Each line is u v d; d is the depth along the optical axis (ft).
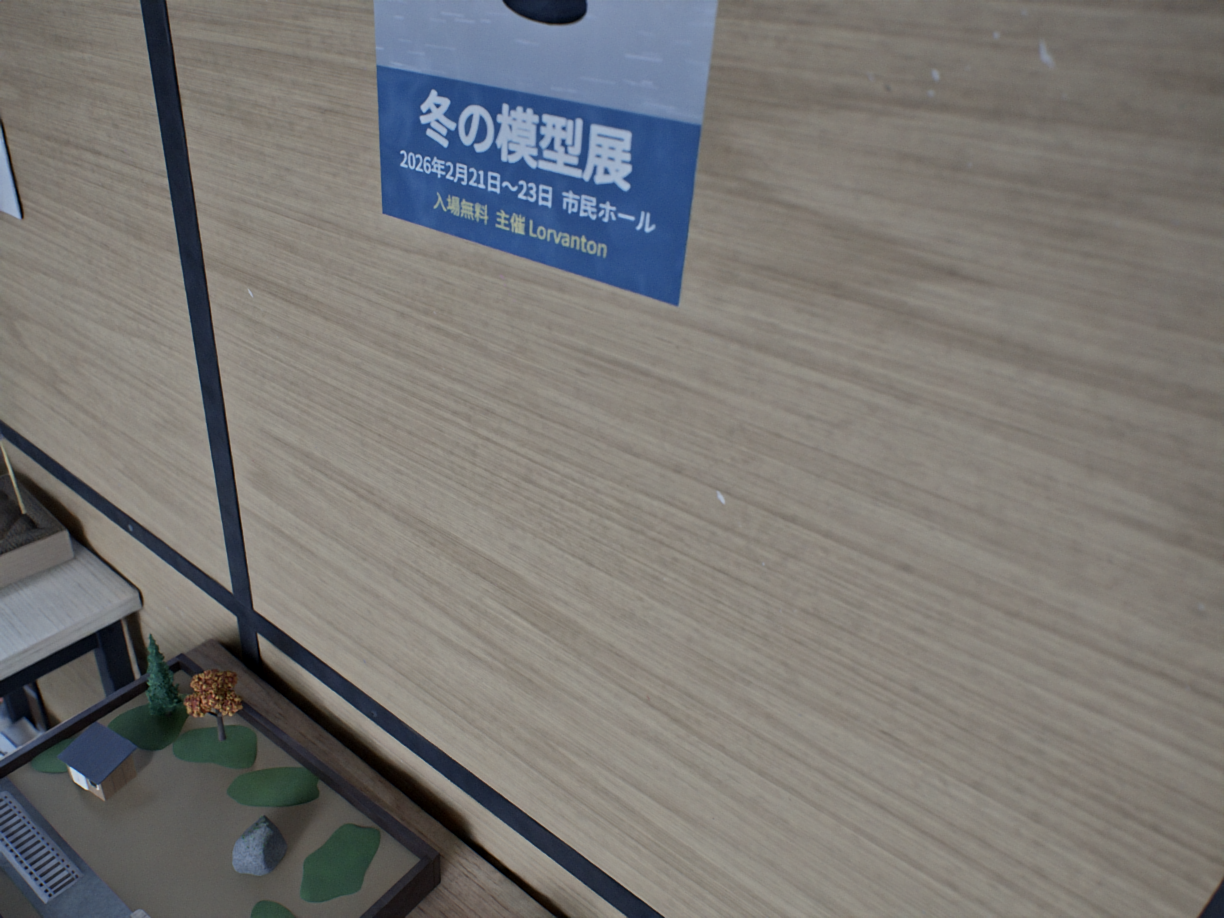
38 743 2.667
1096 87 1.022
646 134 1.411
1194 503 1.107
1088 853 1.365
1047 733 1.339
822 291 1.318
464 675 2.306
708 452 1.556
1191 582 1.141
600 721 2.014
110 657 3.663
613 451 1.698
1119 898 1.359
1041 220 1.104
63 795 2.566
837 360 1.342
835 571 1.476
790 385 1.407
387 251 1.910
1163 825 1.275
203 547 3.072
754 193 1.332
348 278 2.029
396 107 1.740
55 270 3.043
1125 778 1.287
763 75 1.261
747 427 1.486
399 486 2.192
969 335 1.207
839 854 1.693
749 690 1.692
